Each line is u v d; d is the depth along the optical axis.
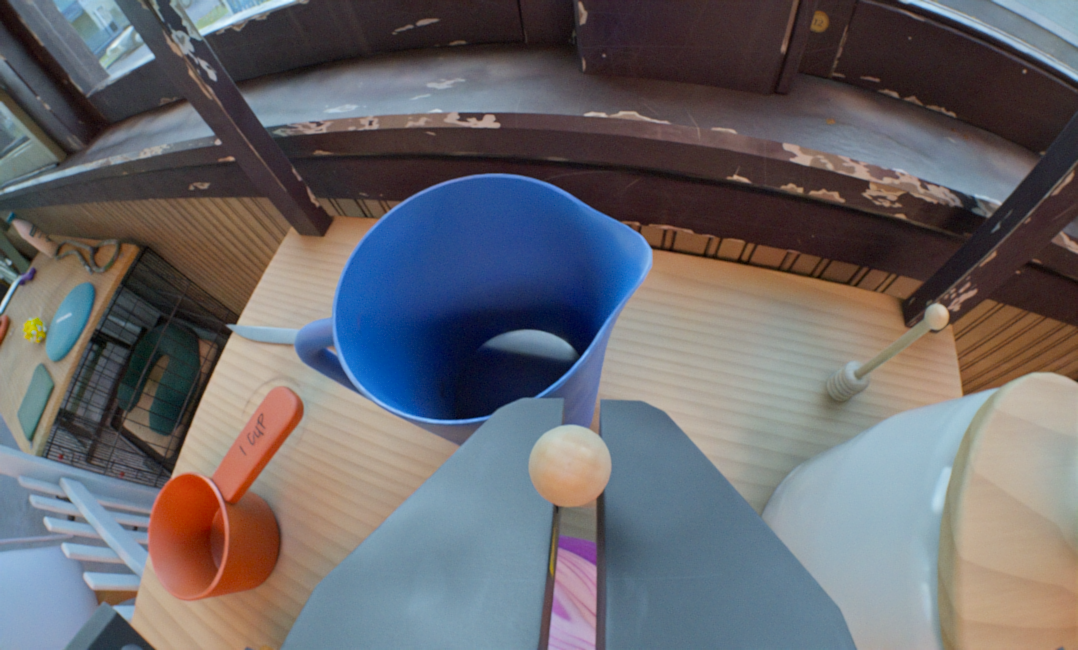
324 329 0.156
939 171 0.193
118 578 0.377
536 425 0.089
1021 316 0.297
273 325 0.332
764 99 0.237
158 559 0.195
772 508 0.199
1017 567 0.058
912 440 0.112
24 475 0.437
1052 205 0.115
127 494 0.676
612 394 0.266
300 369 0.308
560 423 0.090
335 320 0.138
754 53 0.214
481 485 0.073
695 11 0.203
